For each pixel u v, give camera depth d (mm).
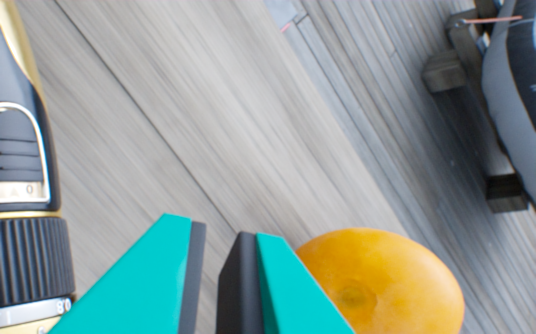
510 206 3935
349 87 2669
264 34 315
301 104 329
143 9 243
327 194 328
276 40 324
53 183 137
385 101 2974
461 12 4313
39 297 124
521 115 2758
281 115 309
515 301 3868
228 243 249
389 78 3093
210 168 251
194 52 263
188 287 60
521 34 3104
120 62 225
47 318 126
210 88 265
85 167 199
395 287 228
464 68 3504
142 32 239
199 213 239
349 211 344
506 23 3370
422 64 3582
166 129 236
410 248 242
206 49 270
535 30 3100
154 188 222
